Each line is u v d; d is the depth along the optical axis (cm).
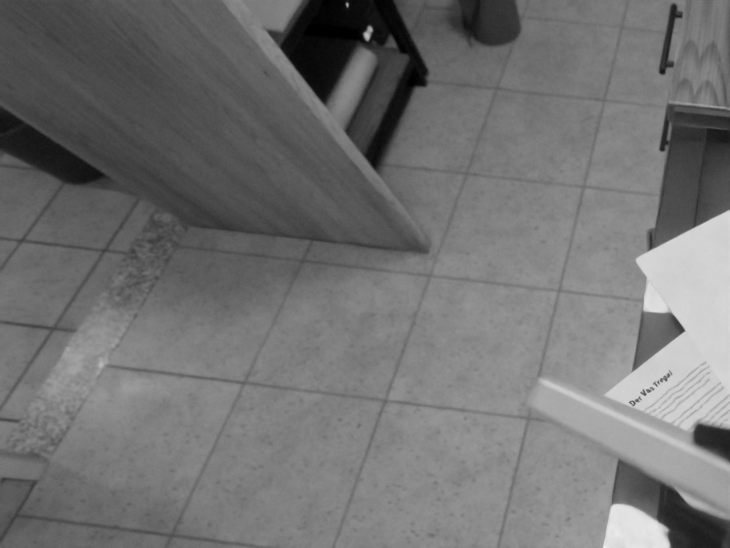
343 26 180.8
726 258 50.9
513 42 199.4
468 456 136.3
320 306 152.6
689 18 64.9
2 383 141.1
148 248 159.0
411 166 174.1
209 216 154.6
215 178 134.8
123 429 136.9
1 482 124.3
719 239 51.7
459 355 147.5
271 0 127.0
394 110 183.8
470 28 187.5
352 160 120.6
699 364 46.4
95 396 140.3
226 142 119.9
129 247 159.0
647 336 48.3
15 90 111.8
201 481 132.2
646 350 47.7
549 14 206.0
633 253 162.5
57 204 164.6
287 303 152.7
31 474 129.2
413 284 156.3
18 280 153.6
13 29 95.8
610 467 136.1
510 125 182.4
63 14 91.2
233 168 129.5
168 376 143.0
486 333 150.5
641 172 175.4
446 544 127.7
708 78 60.8
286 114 108.5
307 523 128.8
